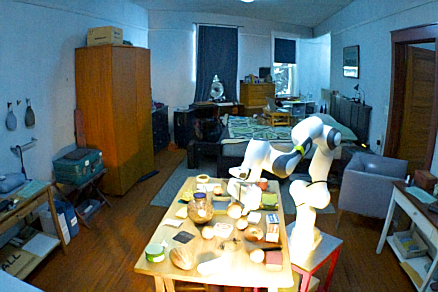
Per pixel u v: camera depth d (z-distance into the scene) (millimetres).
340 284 1891
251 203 1081
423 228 1514
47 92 2572
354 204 2492
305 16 5920
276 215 1582
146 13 5224
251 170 1117
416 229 2126
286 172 1110
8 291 673
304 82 7766
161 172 4362
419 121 2820
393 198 2071
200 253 1315
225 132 4549
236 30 6309
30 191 1782
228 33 6243
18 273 1476
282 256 1226
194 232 1505
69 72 2965
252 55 6756
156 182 3966
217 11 5830
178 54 5862
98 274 1948
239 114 6590
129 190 3648
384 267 1996
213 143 4392
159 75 5763
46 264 1905
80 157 2632
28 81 2231
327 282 1590
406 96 2765
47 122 2607
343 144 3849
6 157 1950
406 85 2741
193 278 1134
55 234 2178
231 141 3923
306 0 4408
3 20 1708
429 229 1433
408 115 2811
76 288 1719
